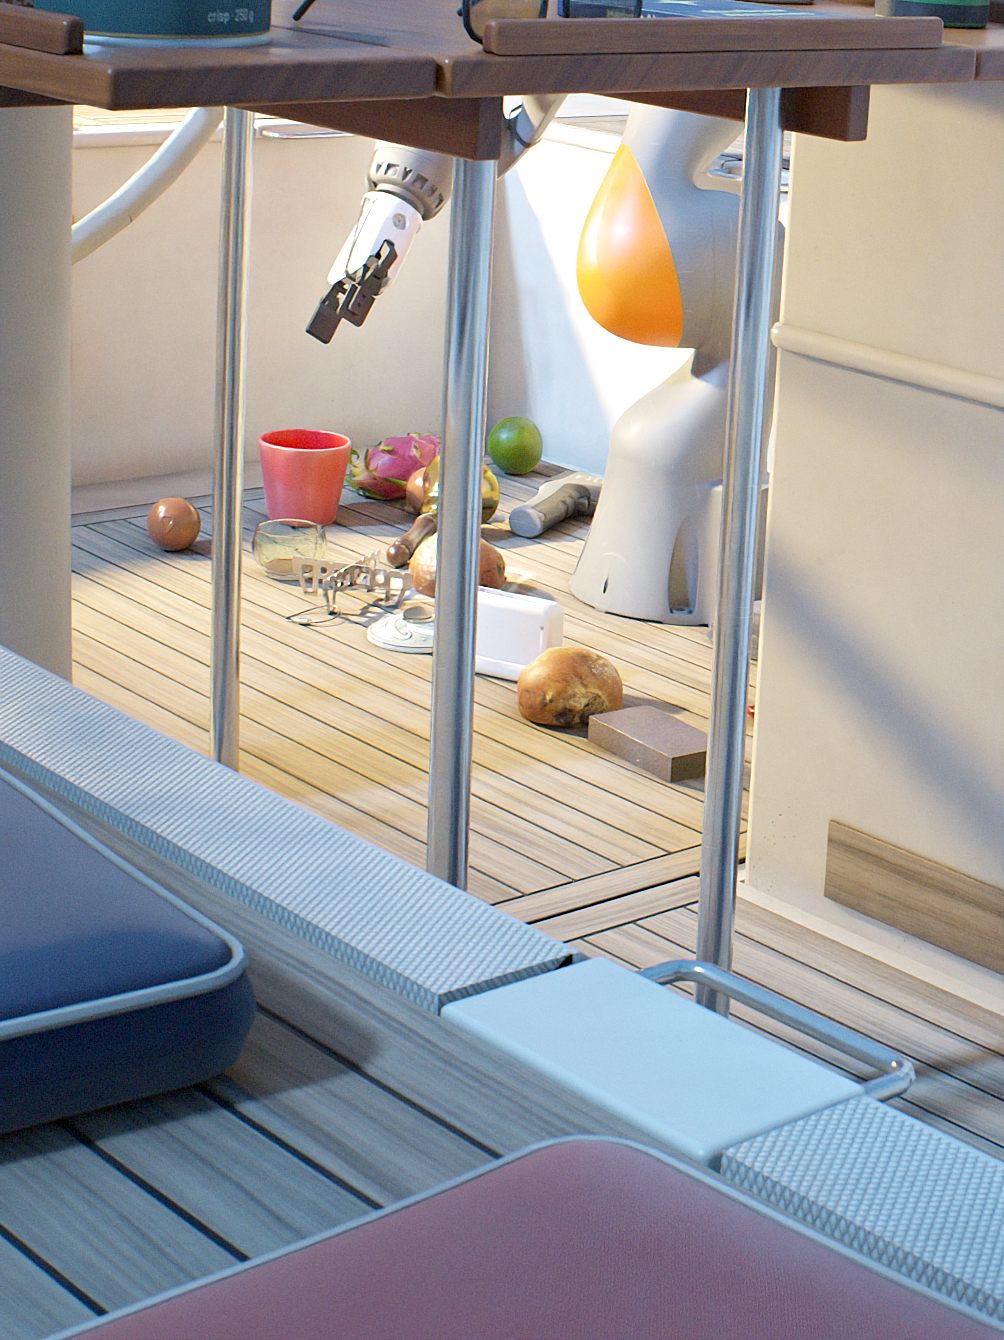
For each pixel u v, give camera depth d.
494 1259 0.689
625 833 2.279
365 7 1.628
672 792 2.384
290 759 2.378
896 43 1.617
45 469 2.121
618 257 2.841
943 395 2.016
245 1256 0.776
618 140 3.414
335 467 3.112
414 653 2.702
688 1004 0.978
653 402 2.918
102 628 2.688
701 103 1.737
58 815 0.984
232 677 2.236
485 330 1.522
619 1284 0.682
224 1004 0.867
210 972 0.868
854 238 2.064
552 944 1.018
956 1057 1.909
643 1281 0.685
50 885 0.898
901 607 2.063
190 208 3.263
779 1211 0.833
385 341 3.520
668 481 2.880
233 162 2.156
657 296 2.839
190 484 3.261
